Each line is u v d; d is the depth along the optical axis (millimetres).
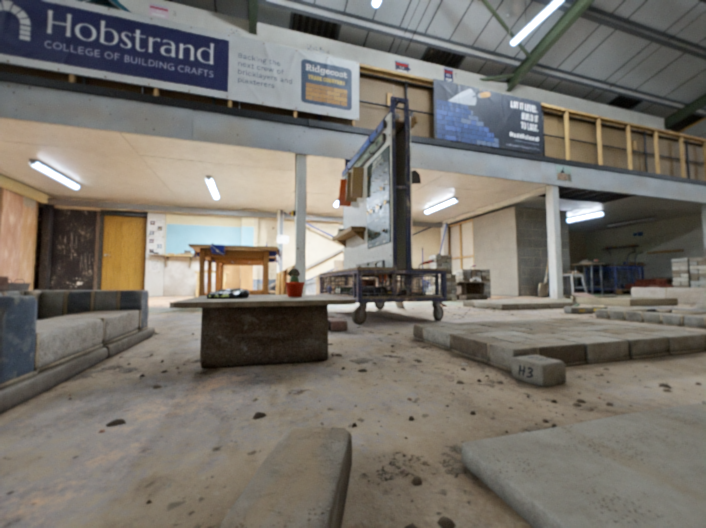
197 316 2828
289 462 392
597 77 8204
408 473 476
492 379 944
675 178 7179
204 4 5881
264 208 8072
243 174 5565
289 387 875
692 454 463
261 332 1110
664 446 486
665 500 365
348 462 438
